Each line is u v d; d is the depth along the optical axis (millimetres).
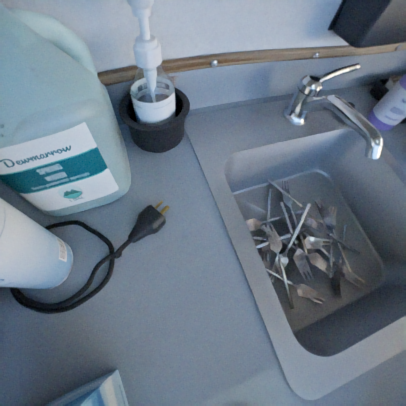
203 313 264
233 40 326
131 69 306
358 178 465
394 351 247
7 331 238
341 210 509
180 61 320
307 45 371
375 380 235
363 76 484
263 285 280
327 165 532
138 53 234
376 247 457
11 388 215
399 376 238
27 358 228
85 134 200
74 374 224
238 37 323
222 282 282
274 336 252
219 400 221
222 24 297
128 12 248
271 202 509
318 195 525
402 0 271
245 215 490
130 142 379
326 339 296
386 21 291
